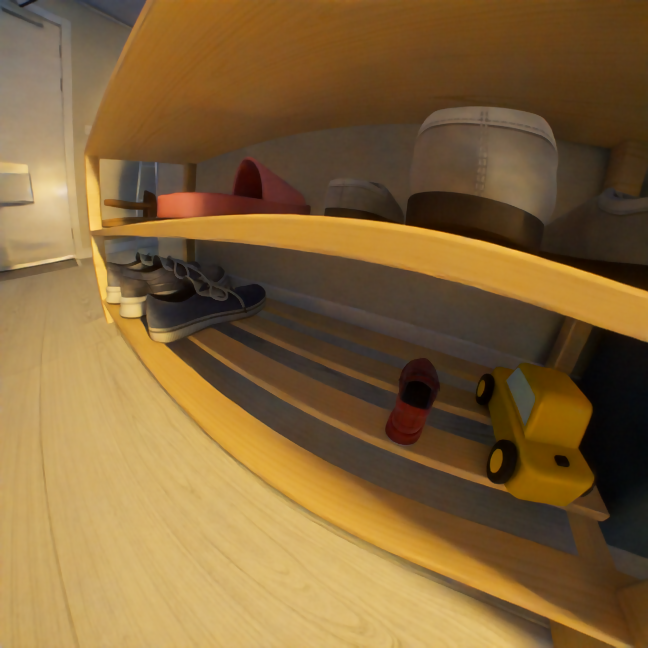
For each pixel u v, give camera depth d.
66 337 0.373
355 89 0.203
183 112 0.240
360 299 0.443
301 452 0.180
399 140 0.310
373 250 0.063
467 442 0.190
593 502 0.103
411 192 0.089
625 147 0.122
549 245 0.155
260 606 0.097
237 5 0.086
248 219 0.083
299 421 0.298
